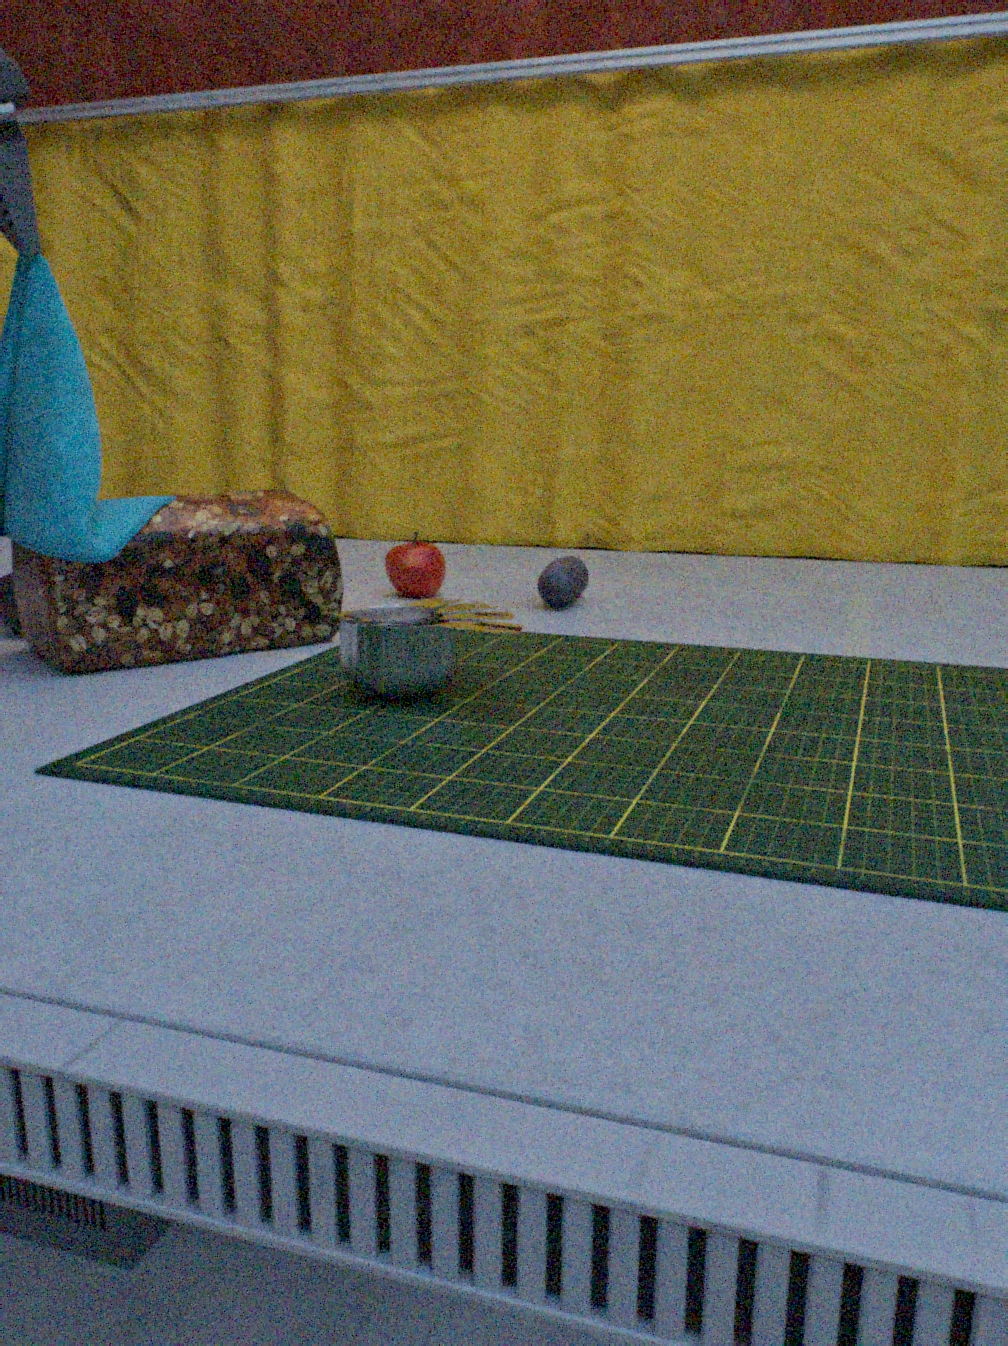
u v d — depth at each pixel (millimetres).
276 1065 331
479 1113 309
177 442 1744
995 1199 277
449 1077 322
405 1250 303
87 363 1770
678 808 531
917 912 428
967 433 1368
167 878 455
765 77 1364
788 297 1417
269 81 1647
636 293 1463
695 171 1421
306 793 549
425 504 1637
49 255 1732
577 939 404
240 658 860
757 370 1442
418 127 1518
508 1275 297
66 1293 1034
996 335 1347
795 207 1392
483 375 1548
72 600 779
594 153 1456
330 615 909
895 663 841
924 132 1325
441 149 1512
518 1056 331
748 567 1380
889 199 1347
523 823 510
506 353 1541
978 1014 355
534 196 1490
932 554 1419
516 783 565
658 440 1505
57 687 767
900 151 1332
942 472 1394
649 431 1498
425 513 1640
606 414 1529
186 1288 1041
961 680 788
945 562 1407
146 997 363
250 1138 312
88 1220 1063
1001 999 364
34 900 434
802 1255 267
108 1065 330
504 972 380
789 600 1138
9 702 727
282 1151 309
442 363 1578
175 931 409
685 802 539
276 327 1638
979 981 376
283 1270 1063
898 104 1323
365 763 596
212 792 549
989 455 1382
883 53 1321
